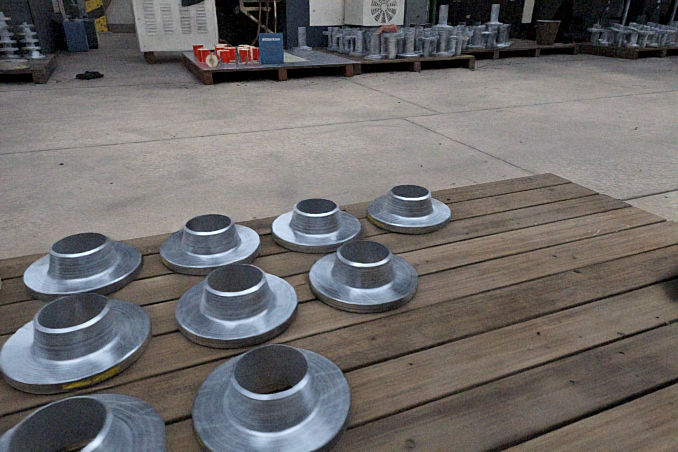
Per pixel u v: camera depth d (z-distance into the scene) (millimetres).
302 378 751
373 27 5716
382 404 745
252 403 660
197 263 1083
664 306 987
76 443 680
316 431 668
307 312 959
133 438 657
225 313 886
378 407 739
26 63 3974
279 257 1160
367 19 5374
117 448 621
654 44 5765
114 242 1172
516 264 1135
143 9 4885
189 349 858
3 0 4695
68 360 793
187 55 4858
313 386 706
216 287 966
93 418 667
